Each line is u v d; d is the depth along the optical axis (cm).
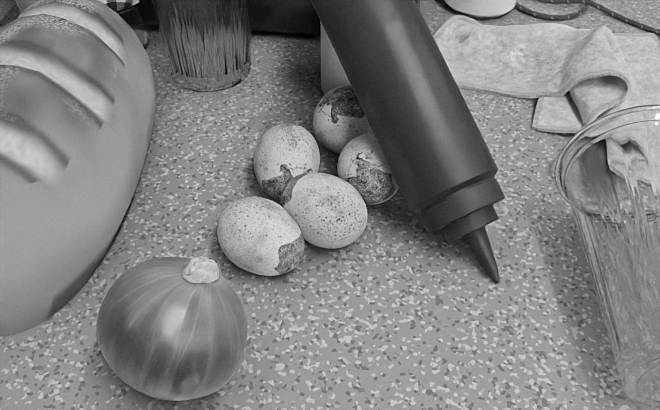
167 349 30.1
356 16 39.4
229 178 46.4
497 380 35.2
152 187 45.7
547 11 63.4
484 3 60.3
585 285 39.7
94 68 42.0
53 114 37.5
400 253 41.5
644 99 51.3
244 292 39.4
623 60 53.2
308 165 42.9
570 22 61.9
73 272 37.4
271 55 57.5
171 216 43.8
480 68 55.7
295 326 37.7
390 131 39.2
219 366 31.4
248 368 35.7
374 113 39.9
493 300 38.9
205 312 31.1
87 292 39.3
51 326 37.5
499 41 56.8
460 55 56.8
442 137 38.1
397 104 38.7
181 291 31.1
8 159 35.1
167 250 41.7
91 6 46.5
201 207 44.4
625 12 63.5
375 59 39.1
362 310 38.5
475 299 39.0
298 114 51.5
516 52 56.1
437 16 62.4
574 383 35.0
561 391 34.7
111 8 53.4
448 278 40.1
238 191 45.5
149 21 59.4
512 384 35.0
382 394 34.6
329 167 47.2
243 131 50.1
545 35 56.3
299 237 38.6
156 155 48.1
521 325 37.7
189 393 31.2
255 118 51.2
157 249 41.7
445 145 38.0
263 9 57.2
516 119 51.2
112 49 45.5
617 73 48.6
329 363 36.0
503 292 39.4
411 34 39.1
